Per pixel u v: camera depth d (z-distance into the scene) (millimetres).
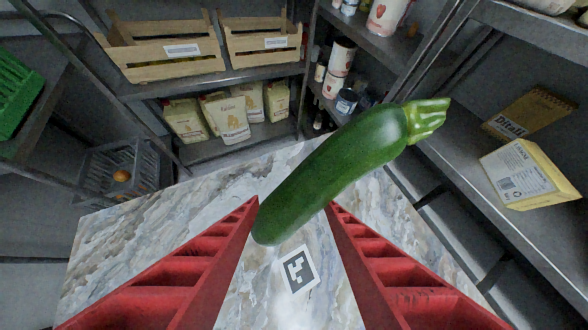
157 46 671
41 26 473
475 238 683
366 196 471
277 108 1389
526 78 529
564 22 281
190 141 1250
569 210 442
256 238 154
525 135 523
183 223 377
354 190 478
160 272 63
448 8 390
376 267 65
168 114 1031
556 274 350
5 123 399
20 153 386
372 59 1049
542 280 621
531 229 395
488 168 477
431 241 420
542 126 487
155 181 1024
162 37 902
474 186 449
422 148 548
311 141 566
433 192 927
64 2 678
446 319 54
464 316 50
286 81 1464
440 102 66
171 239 357
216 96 1178
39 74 508
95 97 965
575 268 353
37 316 655
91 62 848
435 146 522
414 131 70
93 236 343
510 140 556
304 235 393
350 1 718
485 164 487
